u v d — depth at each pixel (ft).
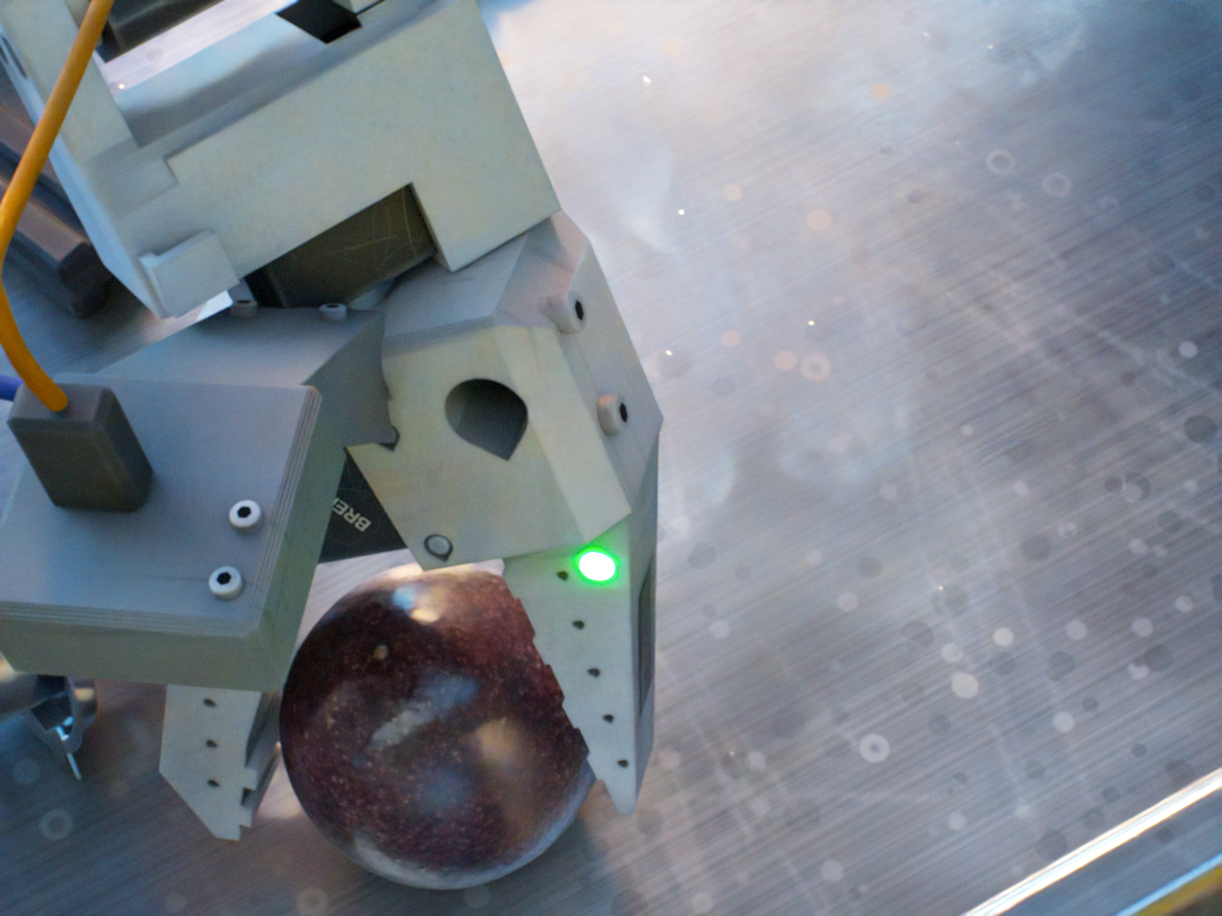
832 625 1.579
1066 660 1.564
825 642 1.574
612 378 1.264
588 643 1.321
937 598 1.585
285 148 1.179
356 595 1.419
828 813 1.524
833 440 1.637
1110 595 1.583
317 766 1.391
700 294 1.688
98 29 1.041
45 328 1.690
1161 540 1.599
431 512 1.258
